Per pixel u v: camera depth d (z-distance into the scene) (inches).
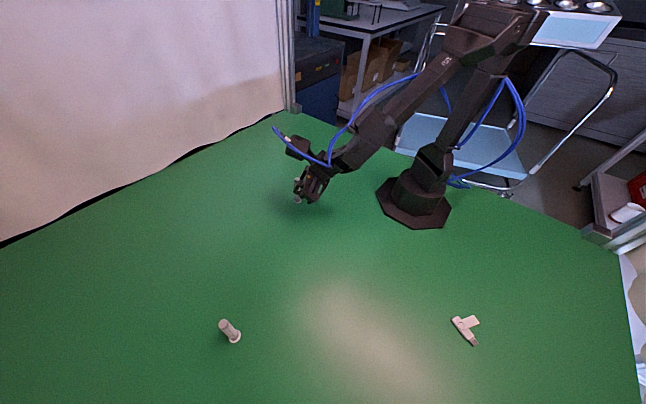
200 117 30.29
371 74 99.10
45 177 21.74
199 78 27.72
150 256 20.92
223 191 26.89
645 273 20.55
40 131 19.79
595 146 92.02
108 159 24.37
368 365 15.88
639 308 18.79
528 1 45.01
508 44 13.24
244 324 17.37
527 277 20.78
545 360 16.44
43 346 15.99
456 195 27.77
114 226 23.02
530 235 24.03
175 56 24.78
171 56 24.55
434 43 168.12
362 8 93.00
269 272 20.26
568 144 92.36
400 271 20.75
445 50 15.07
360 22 72.76
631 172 80.95
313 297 18.91
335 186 28.13
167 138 28.56
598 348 17.08
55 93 19.21
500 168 59.84
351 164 18.57
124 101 23.21
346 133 36.67
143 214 24.18
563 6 44.25
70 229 22.60
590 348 17.06
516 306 18.98
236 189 27.19
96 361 15.52
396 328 17.54
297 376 15.34
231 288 19.19
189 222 23.68
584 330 17.90
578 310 18.93
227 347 16.32
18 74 17.38
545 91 93.82
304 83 62.20
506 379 15.61
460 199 27.33
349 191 27.62
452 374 15.70
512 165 60.93
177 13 23.24
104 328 16.87
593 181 67.07
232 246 21.92
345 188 27.95
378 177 29.56
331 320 17.77
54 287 18.75
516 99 16.75
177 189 26.86
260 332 17.04
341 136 36.00
